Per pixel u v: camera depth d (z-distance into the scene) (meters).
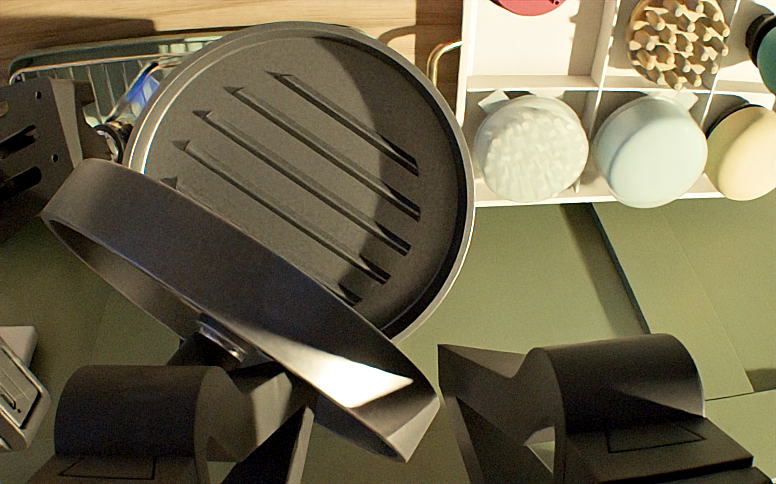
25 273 0.566
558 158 0.536
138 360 0.487
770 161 0.509
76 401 0.073
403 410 0.132
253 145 0.220
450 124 0.211
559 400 0.074
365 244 0.232
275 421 0.108
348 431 0.194
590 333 0.529
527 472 0.112
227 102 0.219
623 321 0.539
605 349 0.078
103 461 0.069
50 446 0.423
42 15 0.428
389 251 0.233
